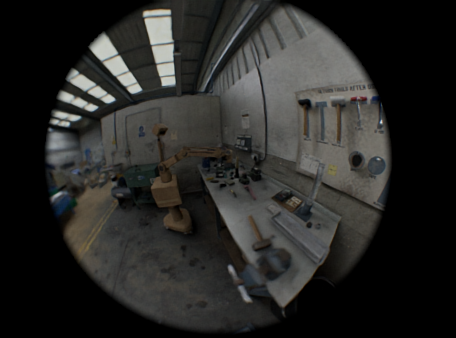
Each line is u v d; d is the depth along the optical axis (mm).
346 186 230
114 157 1537
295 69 393
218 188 1001
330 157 362
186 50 2448
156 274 450
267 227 470
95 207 1030
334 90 194
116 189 1451
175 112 1887
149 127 1765
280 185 890
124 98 4173
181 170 2272
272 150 988
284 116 732
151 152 1923
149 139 1836
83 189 1429
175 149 2107
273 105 818
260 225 499
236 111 1561
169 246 944
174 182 1068
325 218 325
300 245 258
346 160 238
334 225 231
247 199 788
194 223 1481
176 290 326
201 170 1520
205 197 1911
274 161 980
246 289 363
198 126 2146
